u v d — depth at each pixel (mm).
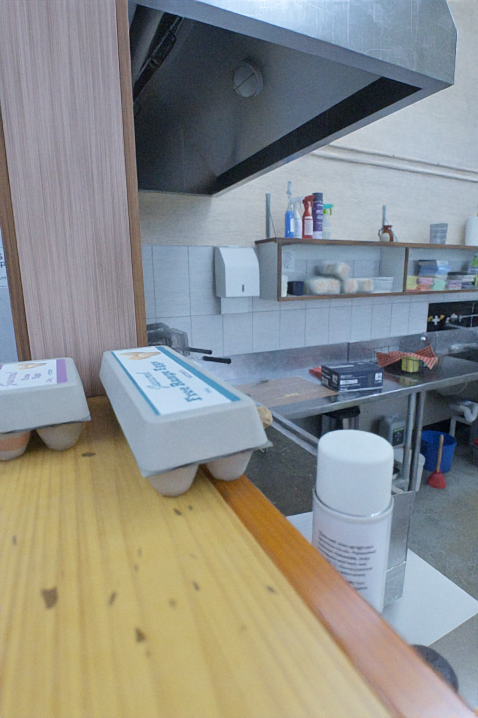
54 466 343
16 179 452
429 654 282
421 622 838
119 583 211
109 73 474
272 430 1196
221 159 1954
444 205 3042
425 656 280
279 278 2187
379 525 291
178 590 206
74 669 163
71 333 512
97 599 200
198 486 308
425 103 2757
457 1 2718
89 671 162
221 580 212
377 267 2831
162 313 2166
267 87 1368
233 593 203
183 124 1957
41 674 161
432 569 991
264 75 1336
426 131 2811
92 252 505
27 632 180
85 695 152
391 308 2978
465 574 1922
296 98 1314
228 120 1672
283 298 2226
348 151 2533
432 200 2970
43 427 347
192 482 314
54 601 198
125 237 520
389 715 144
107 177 496
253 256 2222
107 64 471
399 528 826
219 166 2020
